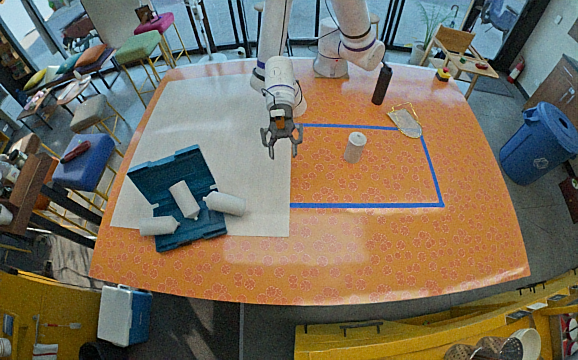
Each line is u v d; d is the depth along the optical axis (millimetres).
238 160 948
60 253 1519
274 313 1373
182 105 1125
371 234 794
